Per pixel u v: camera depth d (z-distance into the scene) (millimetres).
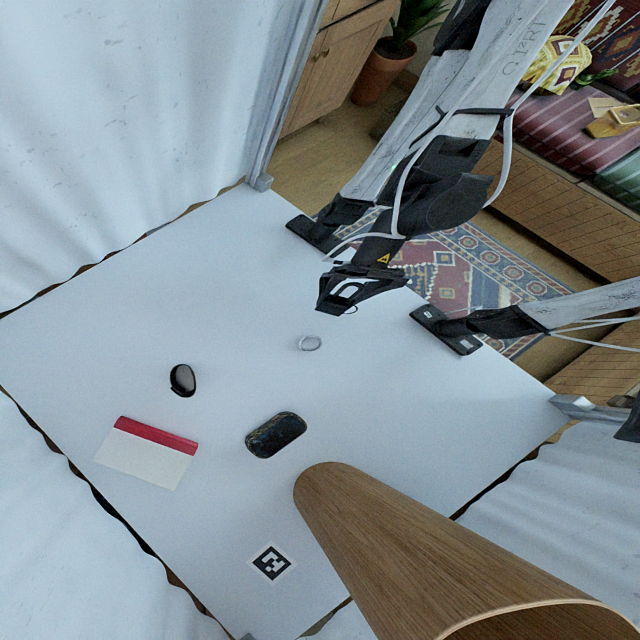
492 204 1427
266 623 440
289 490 482
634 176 1055
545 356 1307
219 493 483
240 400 518
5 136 280
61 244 486
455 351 529
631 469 388
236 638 436
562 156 1134
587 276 1393
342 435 501
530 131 1143
